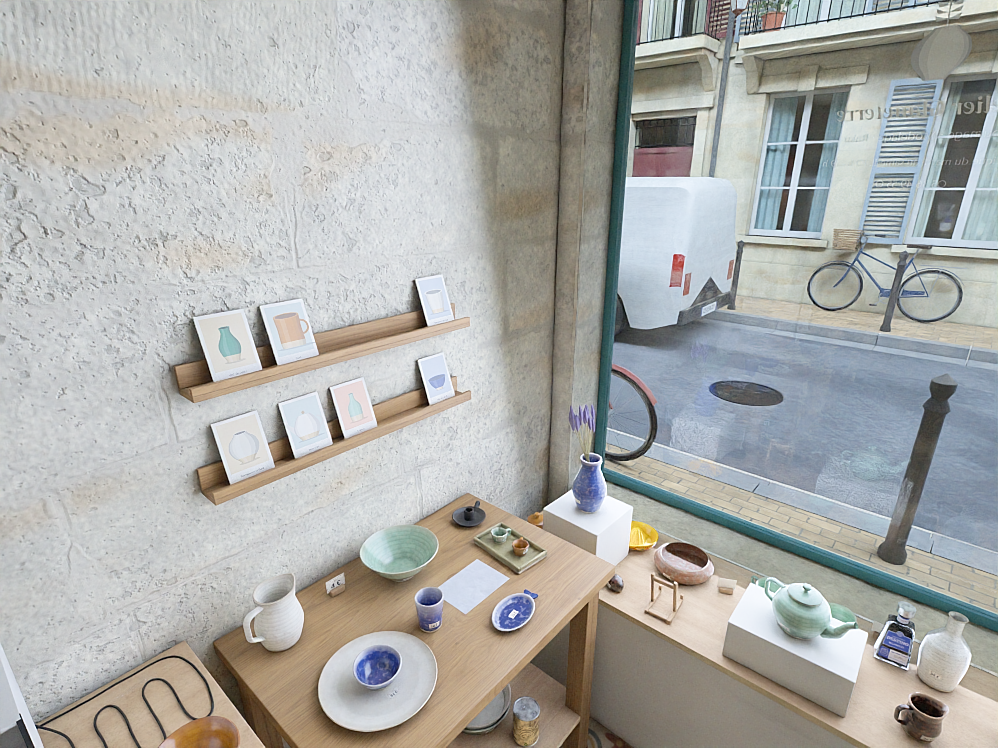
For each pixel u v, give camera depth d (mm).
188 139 1042
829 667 1342
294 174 1215
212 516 1253
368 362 1491
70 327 973
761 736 1489
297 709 1153
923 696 1307
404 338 1463
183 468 1178
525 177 1797
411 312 1547
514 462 2139
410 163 1441
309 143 1224
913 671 1470
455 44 1461
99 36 909
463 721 1138
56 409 983
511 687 1827
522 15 1626
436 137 1487
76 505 1043
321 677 1204
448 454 1832
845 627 1343
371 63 1290
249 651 1295
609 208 2049
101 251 980
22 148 871
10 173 867
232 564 1321
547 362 2151
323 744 1081
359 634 1343
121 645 1167
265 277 1219
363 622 1379
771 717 1452
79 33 889
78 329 982
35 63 859
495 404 1962
